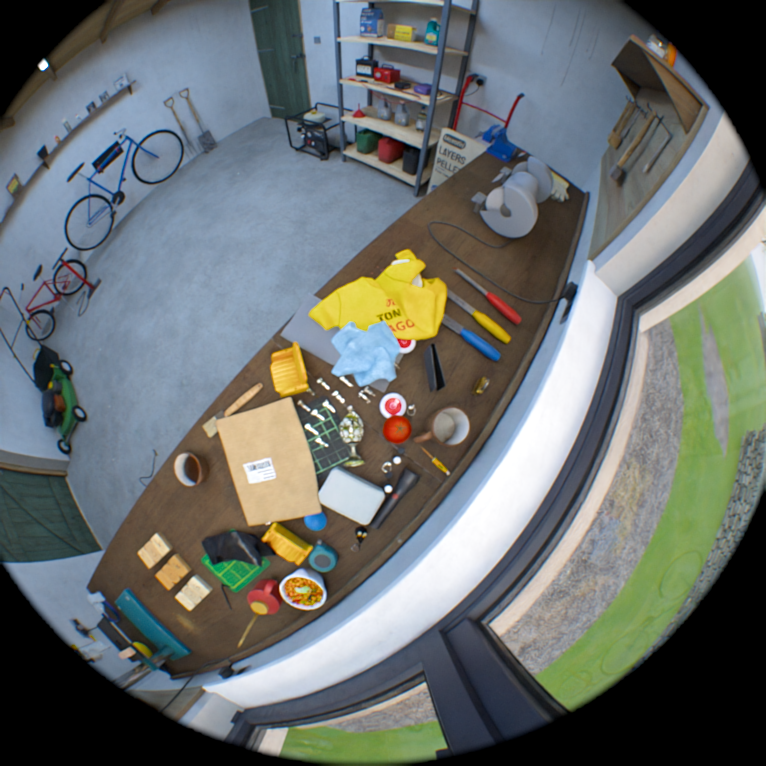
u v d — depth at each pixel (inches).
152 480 20.75
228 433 22.81
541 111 41.01
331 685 7.78
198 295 68.73
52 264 58.74
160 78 48.78
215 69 65.57
